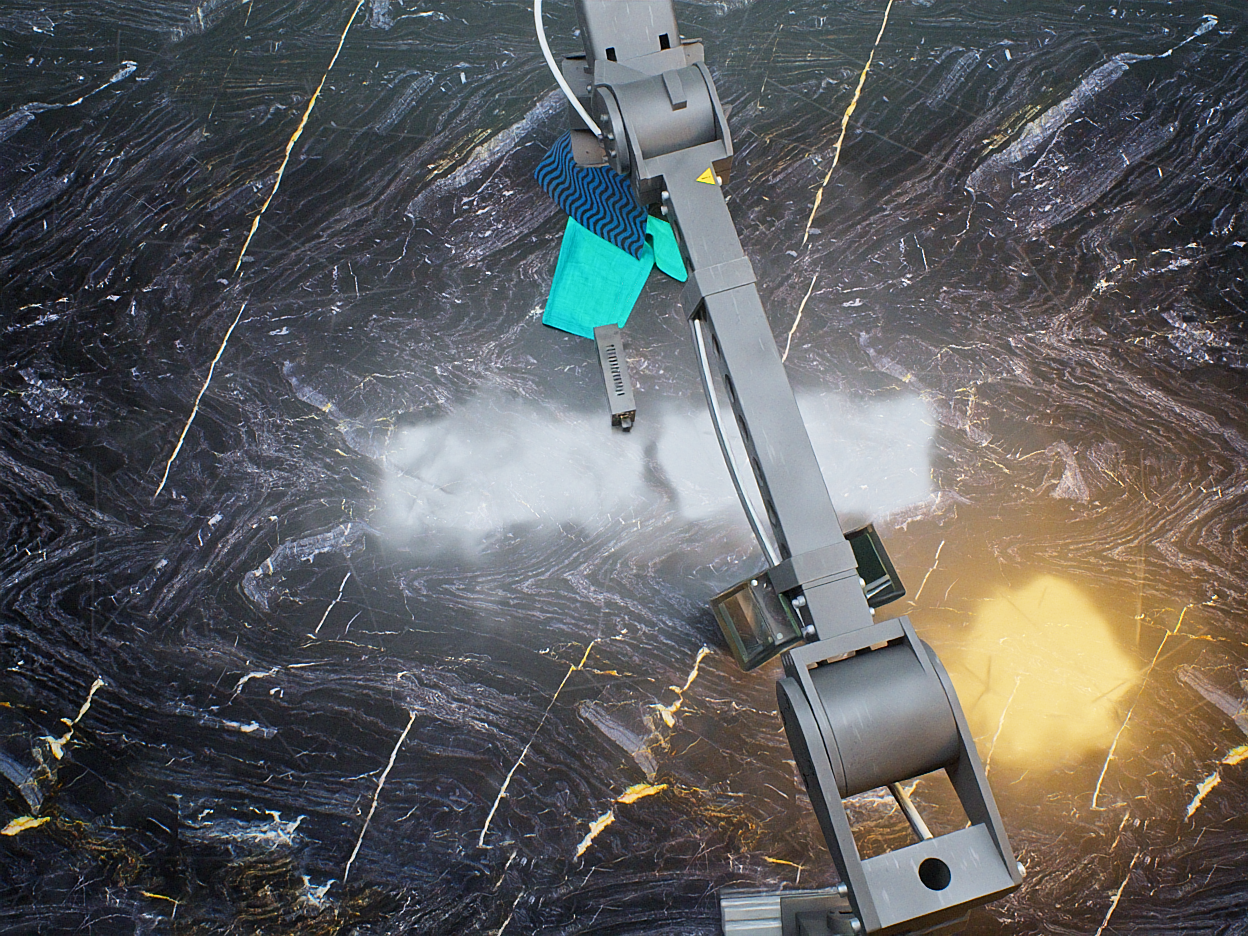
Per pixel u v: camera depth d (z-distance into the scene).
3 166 1.046
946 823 0.952
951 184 1.053
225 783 0.951
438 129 1.057
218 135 1.054
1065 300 1.035
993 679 0.974
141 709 0.961
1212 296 1.037
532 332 1.023
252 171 1.048
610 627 0.978
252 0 1.078
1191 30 1.084
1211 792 0.959
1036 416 1.015
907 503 1.000
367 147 1.053
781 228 1.044
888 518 0.997
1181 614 0.985
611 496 0.998
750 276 0.555
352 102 1.061
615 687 0.969
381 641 0.974
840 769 0.471
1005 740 0.965
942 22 1.082
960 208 1.049
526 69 1.069
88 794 0.948
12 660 0.967
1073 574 0.991
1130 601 0.987
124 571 0.982
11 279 1.027
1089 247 1.044
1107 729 0.967
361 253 1.035
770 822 0.951
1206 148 1.063
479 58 1.070
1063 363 1.024
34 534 0.986
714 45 1.075
